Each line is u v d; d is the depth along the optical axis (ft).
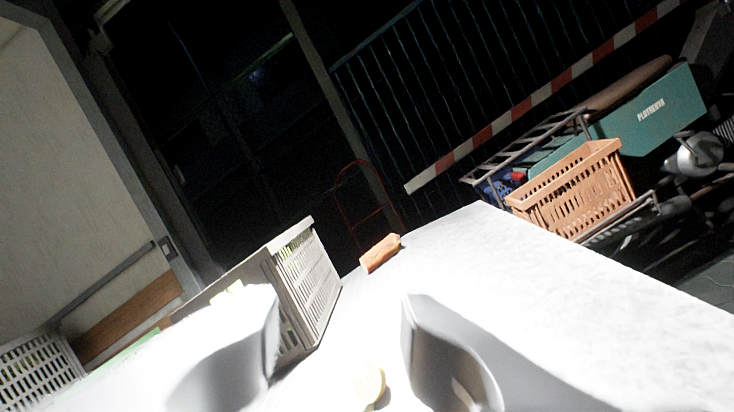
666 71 5.303
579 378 1.358
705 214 5.923
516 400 0.232
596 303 1.728
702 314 1.371
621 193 4.878
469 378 0.287
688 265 5.207
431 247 3.969
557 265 2.258
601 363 1.376
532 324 1.808
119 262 5.720
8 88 5.482
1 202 5.729
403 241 4.936
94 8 7.093
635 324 1.483
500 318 1.995
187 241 5.614
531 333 1.745
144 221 5.604
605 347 1.442
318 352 3.170
